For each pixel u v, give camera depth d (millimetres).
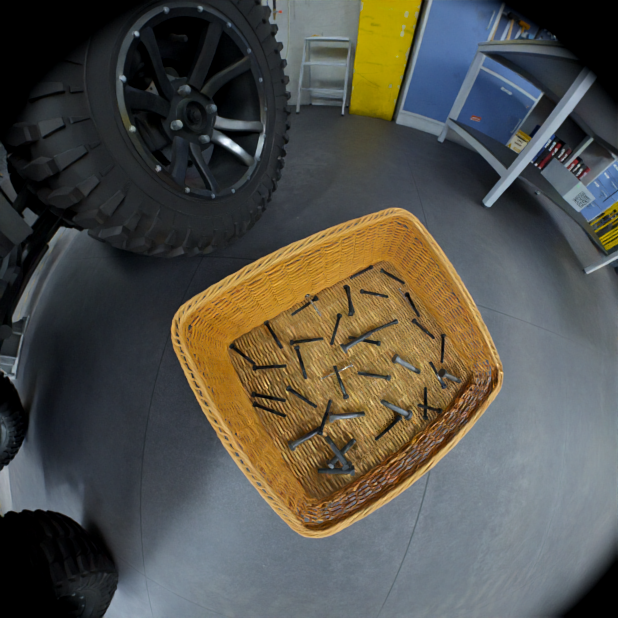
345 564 233
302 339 370
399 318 397
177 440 319
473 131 605
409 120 957
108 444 291
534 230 619
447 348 376
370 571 223
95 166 85
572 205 462
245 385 350
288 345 376
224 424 221
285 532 264
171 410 340
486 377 312
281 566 229
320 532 200
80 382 337
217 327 319
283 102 274
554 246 601
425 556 227
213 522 260
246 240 487
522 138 641
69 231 641
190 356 233
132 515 232
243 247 479
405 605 166
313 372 360
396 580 206
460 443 322
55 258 553
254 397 332
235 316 321
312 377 357
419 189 606
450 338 387
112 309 420
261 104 244
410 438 321
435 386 351
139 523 227
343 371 361
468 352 347
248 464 213
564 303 462
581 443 264
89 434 290
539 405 335
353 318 397
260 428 309
